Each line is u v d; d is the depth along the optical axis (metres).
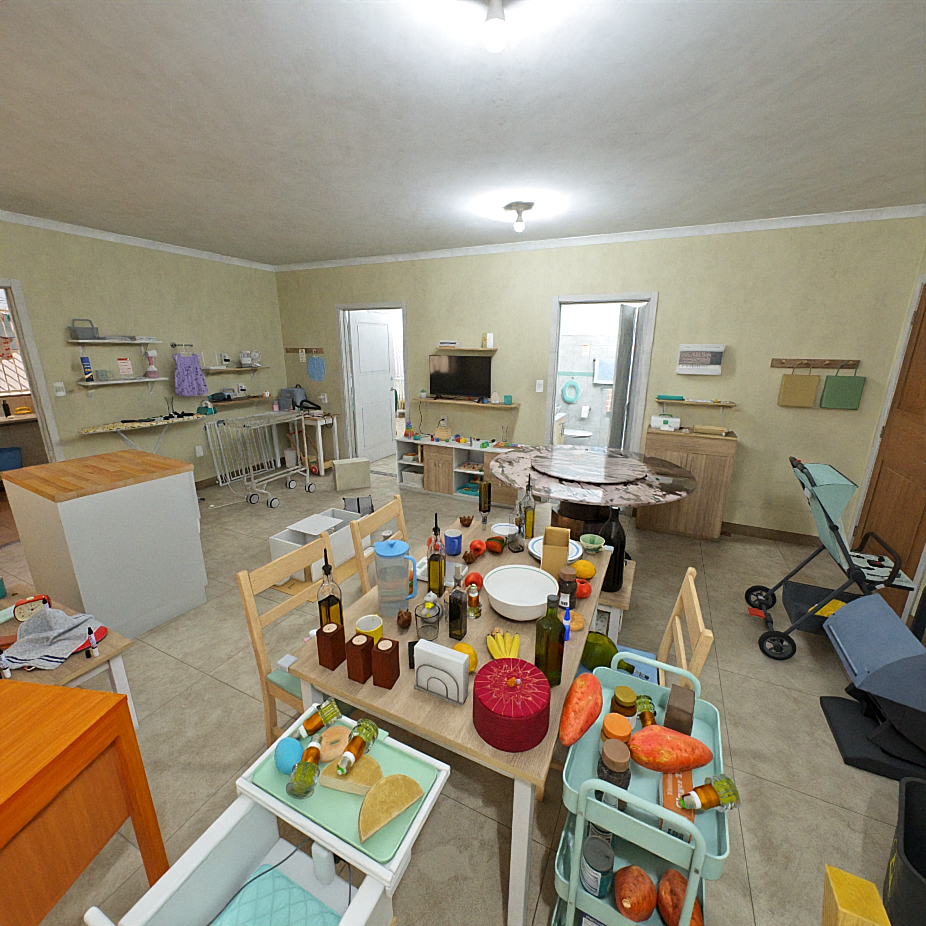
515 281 4.145
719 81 1.541
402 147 2.083
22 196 2.849
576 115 1.778
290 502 4.484
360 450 5.729
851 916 0.431
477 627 1.401
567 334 6.372
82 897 1.287
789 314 3.304
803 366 3.331
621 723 1.032
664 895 0.951
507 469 3.143
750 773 1.681
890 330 3.079
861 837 1.465
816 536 3.570
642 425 3.948
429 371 4.792
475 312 4.394
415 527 3.907
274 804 0.848
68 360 3.657
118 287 3.919
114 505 2.242
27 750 0.976
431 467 4.609
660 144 2.026
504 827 1.485
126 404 4.091
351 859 0.765
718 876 0.811
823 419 3.368
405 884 1.326
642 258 3.639
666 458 3.629
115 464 2.547
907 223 2.915
